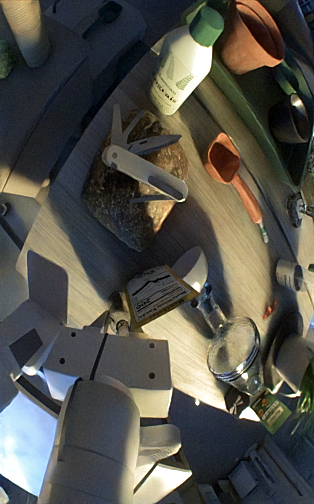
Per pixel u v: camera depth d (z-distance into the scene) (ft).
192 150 1.153
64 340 0.640
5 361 0.368
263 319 1.501
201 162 1.178
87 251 1.064
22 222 3.213
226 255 1.313
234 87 0.975
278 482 4.374
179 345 1.303
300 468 8.042
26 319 0.677
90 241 1.062
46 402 1.171
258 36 0.922
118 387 0.493
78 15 1.784
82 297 1.087
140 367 0.589
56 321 0.739
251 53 0.839
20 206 3.163
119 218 0.881
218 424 5.437
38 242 0.980
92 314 1.115
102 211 0.878
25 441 1.064
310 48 1.948
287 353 1.453
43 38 1.003
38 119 1.366
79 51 1.318
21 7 0.578
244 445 6.404
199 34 0.501
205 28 0.465
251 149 1.275
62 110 1.706
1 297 3.225
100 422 0.367
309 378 1.158
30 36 0.864
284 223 1.464
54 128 1.788
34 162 1.778
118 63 2.390
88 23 1.857
